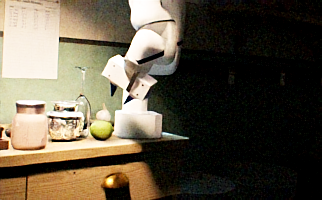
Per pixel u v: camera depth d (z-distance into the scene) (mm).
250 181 2072
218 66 2325
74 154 1230
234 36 2421
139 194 1416
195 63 2208
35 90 1667
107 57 1873
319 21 2544
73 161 1243
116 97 1921
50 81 1705
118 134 1474
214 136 2375
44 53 1679
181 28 1442
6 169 1115
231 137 2472
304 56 2916
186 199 1732
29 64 1641
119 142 1366
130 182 1387
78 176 1258
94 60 1831
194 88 2242
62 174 1223
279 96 2757
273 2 2637
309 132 3035
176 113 2171
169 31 1269
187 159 2249
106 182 1313
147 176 1433
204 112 2307
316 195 2381
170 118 2147
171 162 1500
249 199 2079
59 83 1732
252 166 2264
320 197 2378
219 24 2332
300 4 2834
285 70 2671
